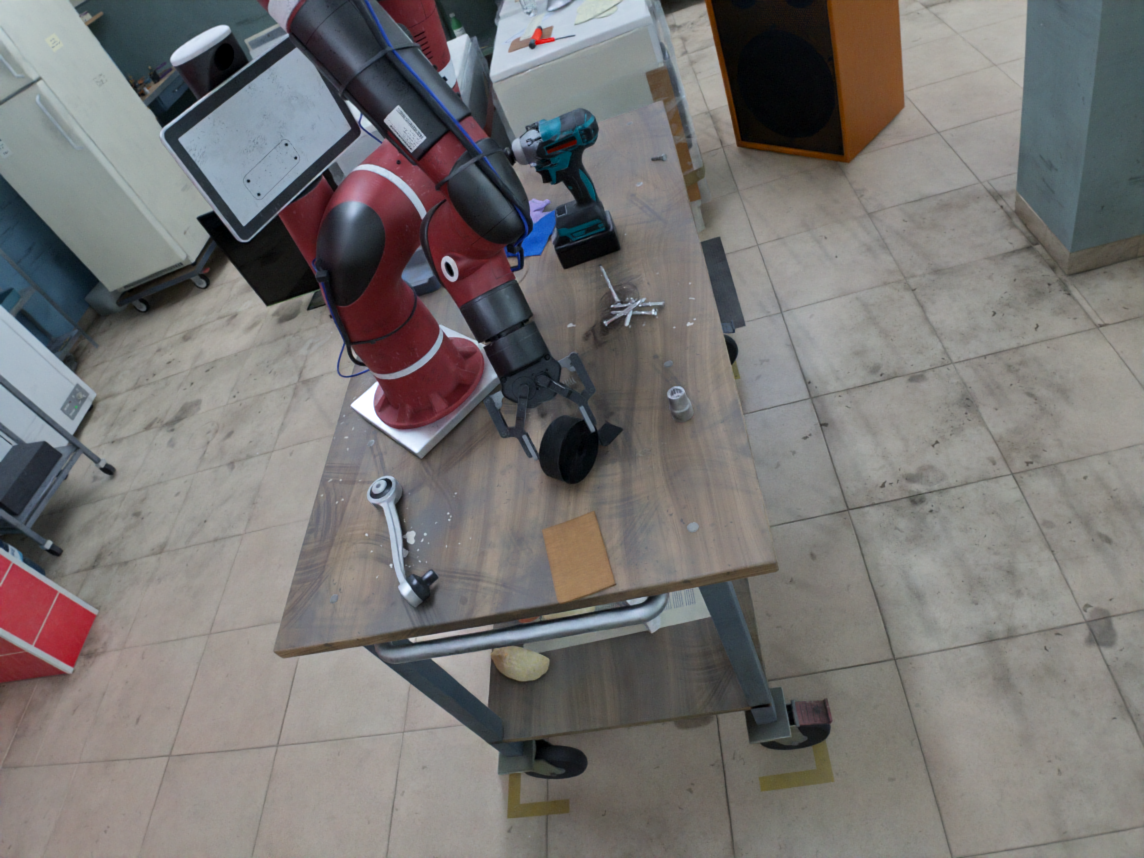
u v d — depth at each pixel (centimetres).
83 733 218.2
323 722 190.0
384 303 101.1
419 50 71.9
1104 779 119.7
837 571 166.7
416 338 109.6
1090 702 128.8
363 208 91.0
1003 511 160.7
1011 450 169.9
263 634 219.1
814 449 191.7
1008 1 314.5
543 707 138.6
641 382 107.0
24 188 362.6
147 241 389.3
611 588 85.6
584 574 87.7
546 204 150.7
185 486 289.1
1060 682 133.3
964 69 288.1
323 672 201.2
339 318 100.6
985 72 281.3
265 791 181.7
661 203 137.8
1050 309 192.6
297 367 318.5
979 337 195.6
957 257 218.7
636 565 86.4
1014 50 285.0
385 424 119.2
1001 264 210.1
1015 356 187.0
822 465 187.4
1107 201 179.8
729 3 260.3
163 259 398.4
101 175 358.8
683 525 87.8
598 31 220.4
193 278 413.5
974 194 235.0
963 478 170.0
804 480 186.5
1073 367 178.0
